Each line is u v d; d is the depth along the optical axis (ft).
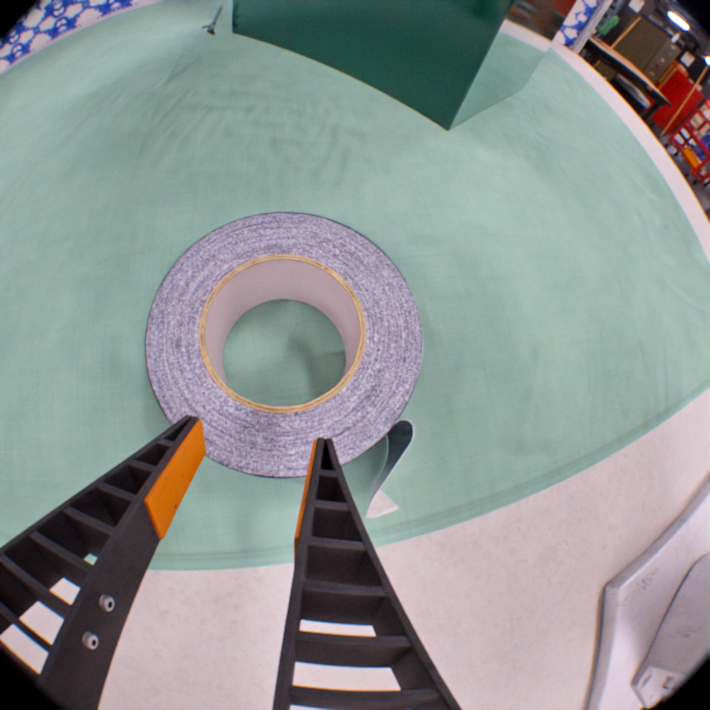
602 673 0.393
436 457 0.546
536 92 1.105
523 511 0.544
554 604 0.488
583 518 0.557
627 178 1.039
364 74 0.814
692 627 0.312
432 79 0.709
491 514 0.534
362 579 0.198
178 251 0.576
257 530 0.463
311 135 0.724
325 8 0.654
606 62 4.037
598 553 0.536
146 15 0.967
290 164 0.682
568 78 1.370
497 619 0.468
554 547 0.529
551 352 0.653
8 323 0.457
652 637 0.412
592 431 0.617
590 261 0.774
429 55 0.649
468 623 0.460
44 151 0.594
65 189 0.571
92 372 0.480
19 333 0.459
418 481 0.529
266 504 0.478
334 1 0.619
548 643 0.454
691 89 5.665
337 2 0.619
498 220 0.739
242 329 0.555
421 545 0.500
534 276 0.707
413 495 0.521
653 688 0.304
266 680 0.370
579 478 0.583
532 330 0.660
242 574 0.437
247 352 0.545
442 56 0.632
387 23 0.621
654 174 1.192
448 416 0.572
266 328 0.563
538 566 0.513
